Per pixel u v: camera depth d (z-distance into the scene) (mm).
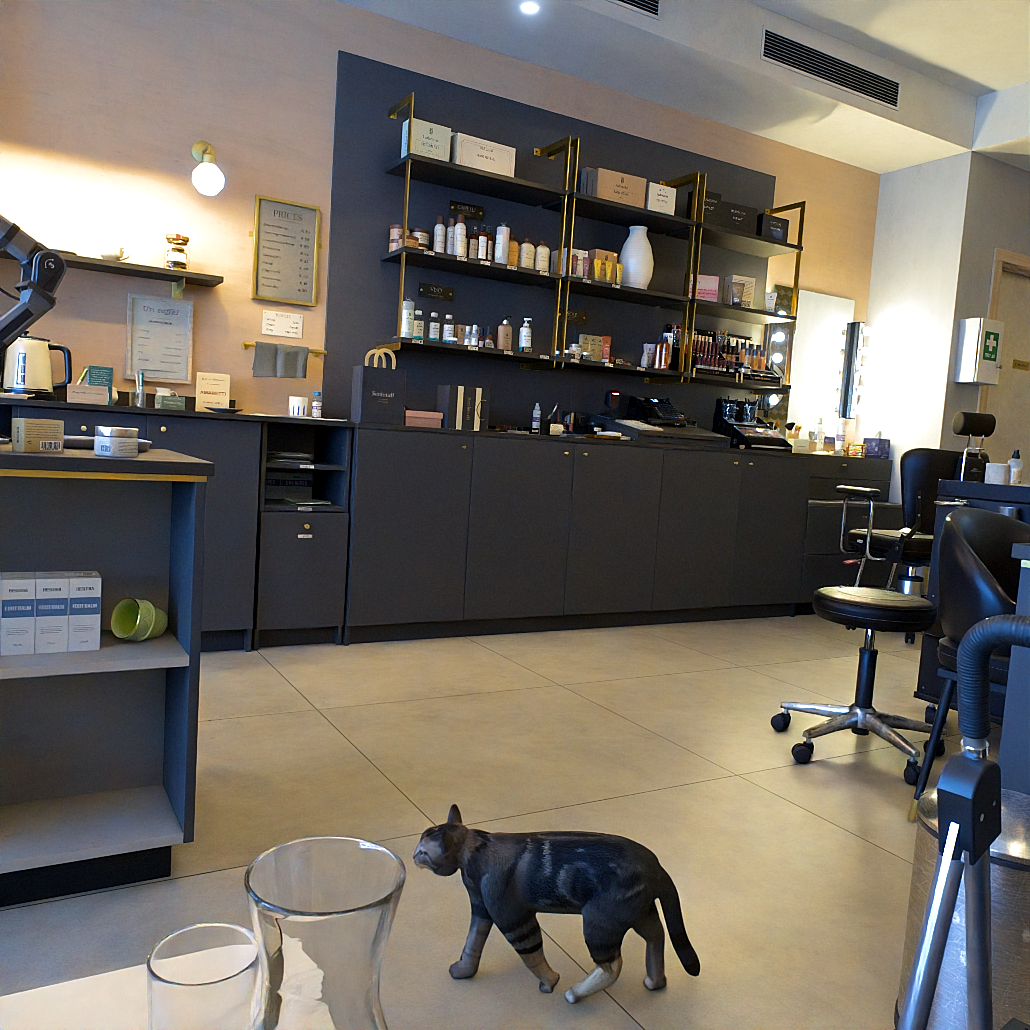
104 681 1797
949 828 732
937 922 716
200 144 3501
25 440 1524
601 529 4118
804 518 4793
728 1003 1419
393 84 3857
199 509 1609
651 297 4408
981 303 5166
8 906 1557
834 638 4357
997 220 5156
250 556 3315
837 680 3535
